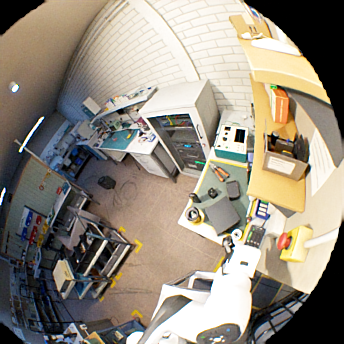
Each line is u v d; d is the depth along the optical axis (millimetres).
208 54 580
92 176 3792
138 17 428
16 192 1782
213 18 228
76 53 1011
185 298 174
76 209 1887
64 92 2137
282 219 241
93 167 4102
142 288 1316
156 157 1521
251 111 724
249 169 488
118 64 1101
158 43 680
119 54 943
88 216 1899
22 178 1860
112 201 2609
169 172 1769
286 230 201
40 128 3444
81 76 1523
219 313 77
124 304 1253
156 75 1077
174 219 1666
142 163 1886
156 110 976
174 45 618
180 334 98
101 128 3299
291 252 89
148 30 562
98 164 3973
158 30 515
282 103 185
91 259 1286
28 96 976
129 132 1853
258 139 302
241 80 607
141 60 948
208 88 825
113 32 642
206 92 807
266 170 248
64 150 4027
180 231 1526
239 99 785
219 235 576
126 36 679
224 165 764
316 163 81
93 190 3315
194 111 767
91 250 1261
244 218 532
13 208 1741
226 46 415
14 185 3097
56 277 1127
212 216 585
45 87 1286
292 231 121
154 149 1474
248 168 491
